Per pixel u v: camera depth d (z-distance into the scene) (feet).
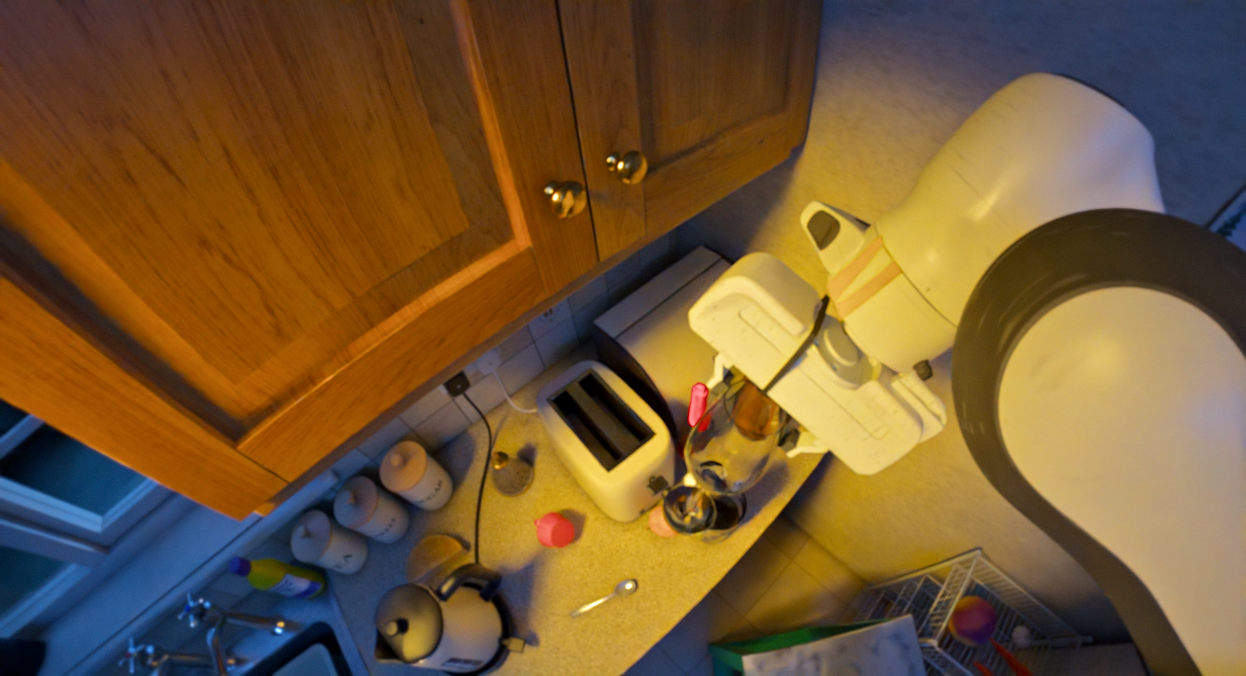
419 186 0.851
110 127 0.347
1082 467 0.219
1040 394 0.250
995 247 0.468
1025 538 2.040
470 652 1.637
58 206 0.330
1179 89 0.625
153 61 0.352
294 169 0.629
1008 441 0.287
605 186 1.258
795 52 1.532
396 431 2.460
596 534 2.386
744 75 1.399
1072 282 0.230
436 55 0.712
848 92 1.689
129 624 1.375
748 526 2.324
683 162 1.451
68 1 0.231
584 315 3.227
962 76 1.225
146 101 0.372
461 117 0.841
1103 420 0.202
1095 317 0.209
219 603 1.868
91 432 0.480
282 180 0.621
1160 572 0.170
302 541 1.954
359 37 0.577
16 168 0.265
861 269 0.675
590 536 2.379
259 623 1.757
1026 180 0.403
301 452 0.946
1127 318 0.187
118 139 0.364
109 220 0.402
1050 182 0.379
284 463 0.916
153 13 0.317
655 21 1.015
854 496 3.560
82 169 0.339
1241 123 0.523
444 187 0.898
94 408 0.475
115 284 0.450
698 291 2.861
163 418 0.606
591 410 2.266
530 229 1.151
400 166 0.792
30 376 0.363
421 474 2.265
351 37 0.567
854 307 0.683
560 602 2.118
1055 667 1.816
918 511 2.902
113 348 0.483
